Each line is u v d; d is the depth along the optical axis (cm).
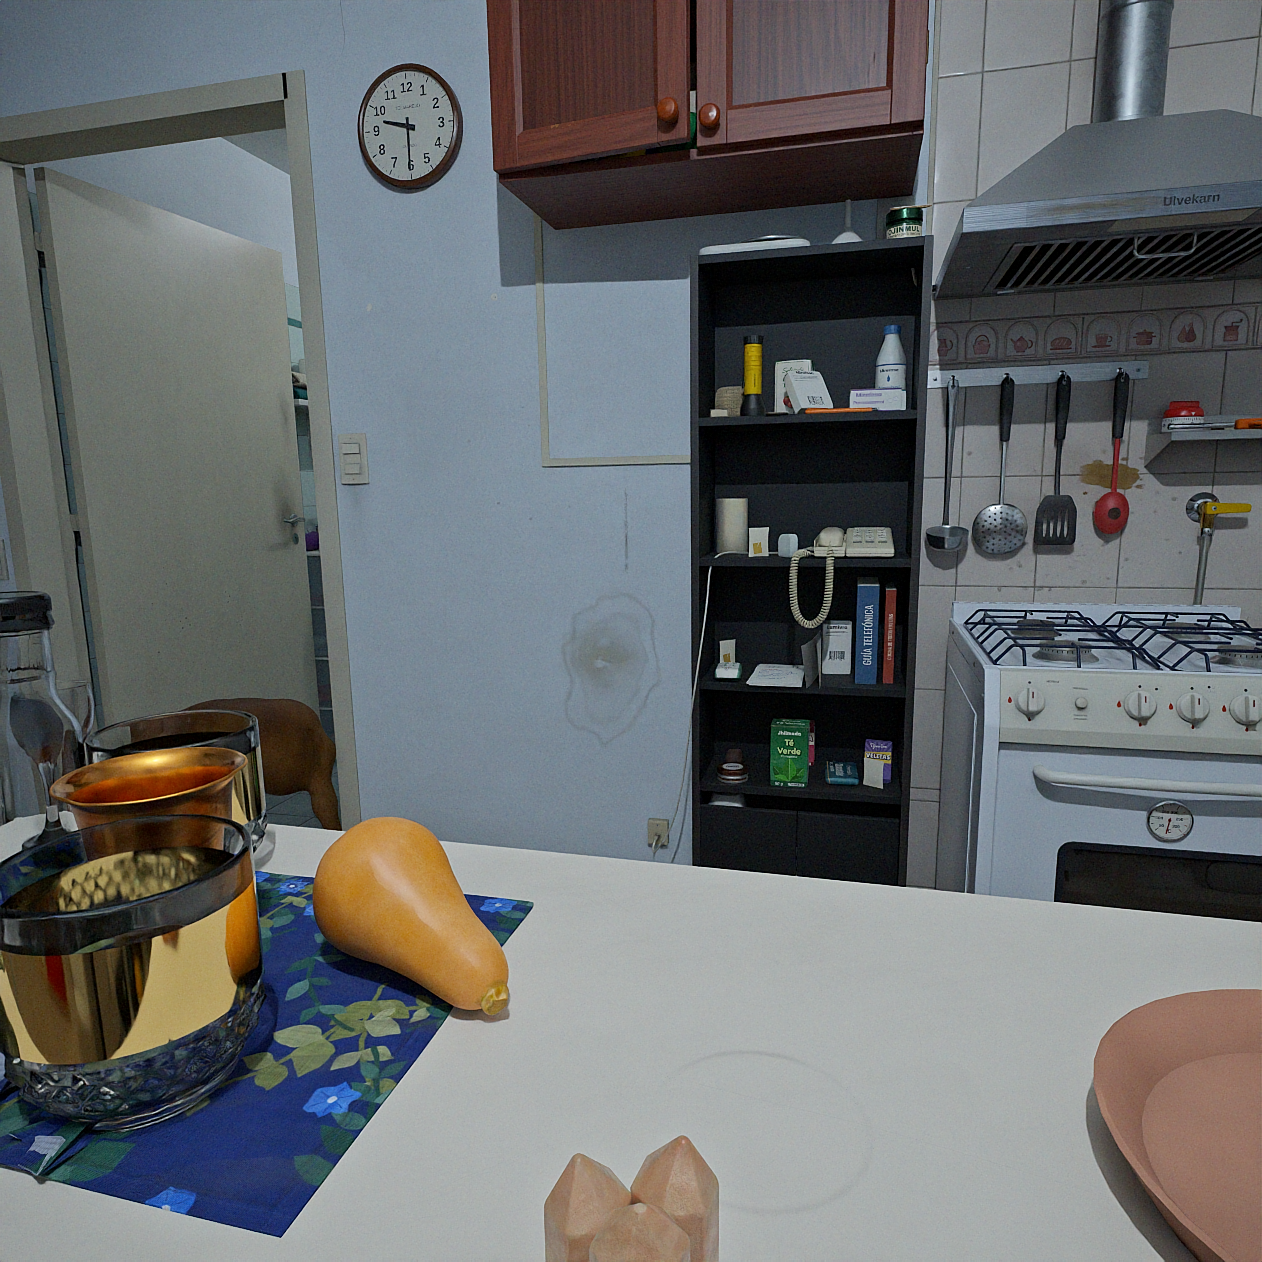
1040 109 163.4
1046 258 143.4
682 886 50.2
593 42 147.8
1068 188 125.3
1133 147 132.1
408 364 204.4
